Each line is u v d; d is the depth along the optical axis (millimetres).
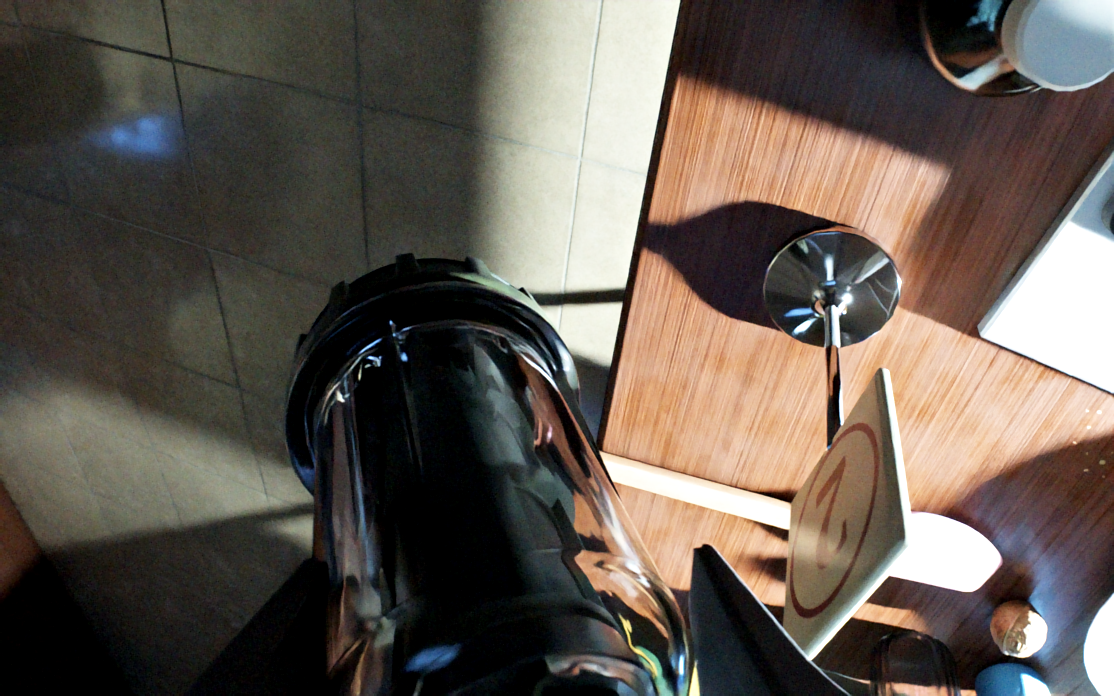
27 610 2729
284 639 69
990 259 309
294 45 1149
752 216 328
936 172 295
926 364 346
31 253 1653
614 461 430
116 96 1308
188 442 1911
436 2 1049
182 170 1366
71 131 1391
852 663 494
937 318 331
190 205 1412
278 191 1329
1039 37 145
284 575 2188
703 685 86
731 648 76
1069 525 377
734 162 316
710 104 305
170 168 1371
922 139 289
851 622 469
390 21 1084
